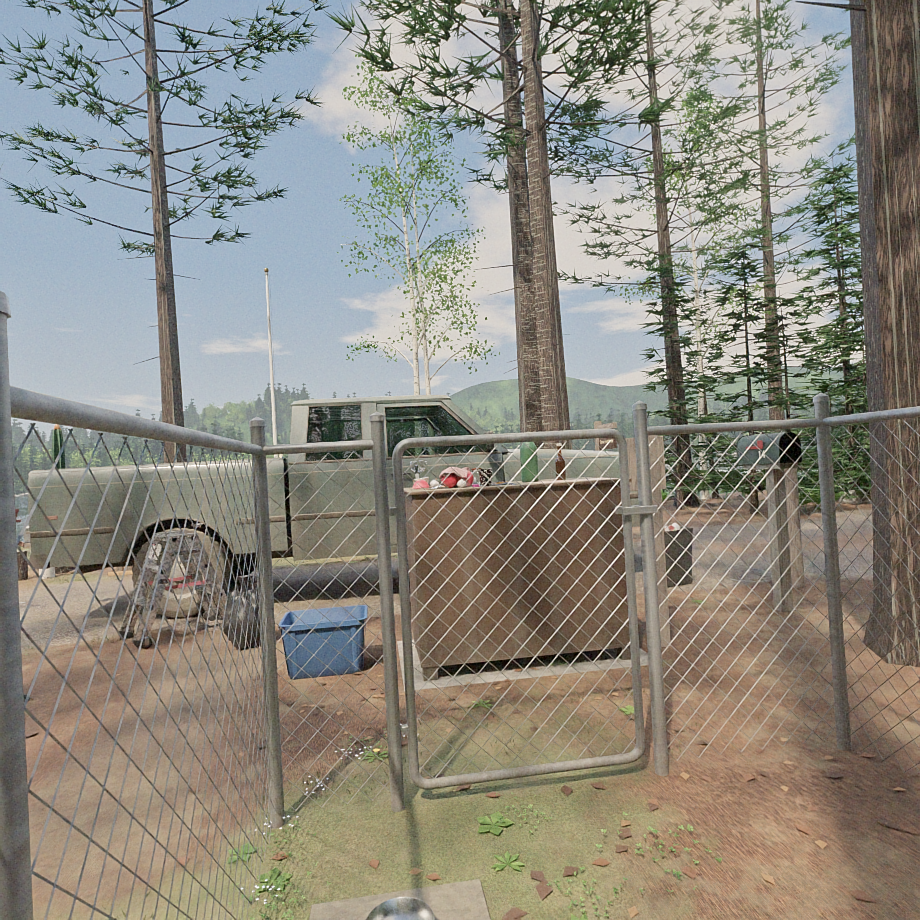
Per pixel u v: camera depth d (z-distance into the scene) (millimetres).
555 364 9295
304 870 1759
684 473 13788
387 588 2046
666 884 1618
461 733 2608
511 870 1708
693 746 2375
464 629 3298
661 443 3760
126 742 2708
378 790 2179
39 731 2888
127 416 904
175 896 1679
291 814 2055
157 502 5087
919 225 3084
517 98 12386
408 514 3672
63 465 10817
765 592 4887
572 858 1745
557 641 3370
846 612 4165
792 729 2472
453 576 3297
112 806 2172
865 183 3295
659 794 2051
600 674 3230
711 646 3595
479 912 1541
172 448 13933
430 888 1639
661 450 3759
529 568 3357
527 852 1784
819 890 1564
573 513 3400
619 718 2669
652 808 1967
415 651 3819
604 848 1782
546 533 3375
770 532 4352
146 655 4077
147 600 4313
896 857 1673
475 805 2047
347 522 5309
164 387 13964
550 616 3367
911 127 3093
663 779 2145
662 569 3646
